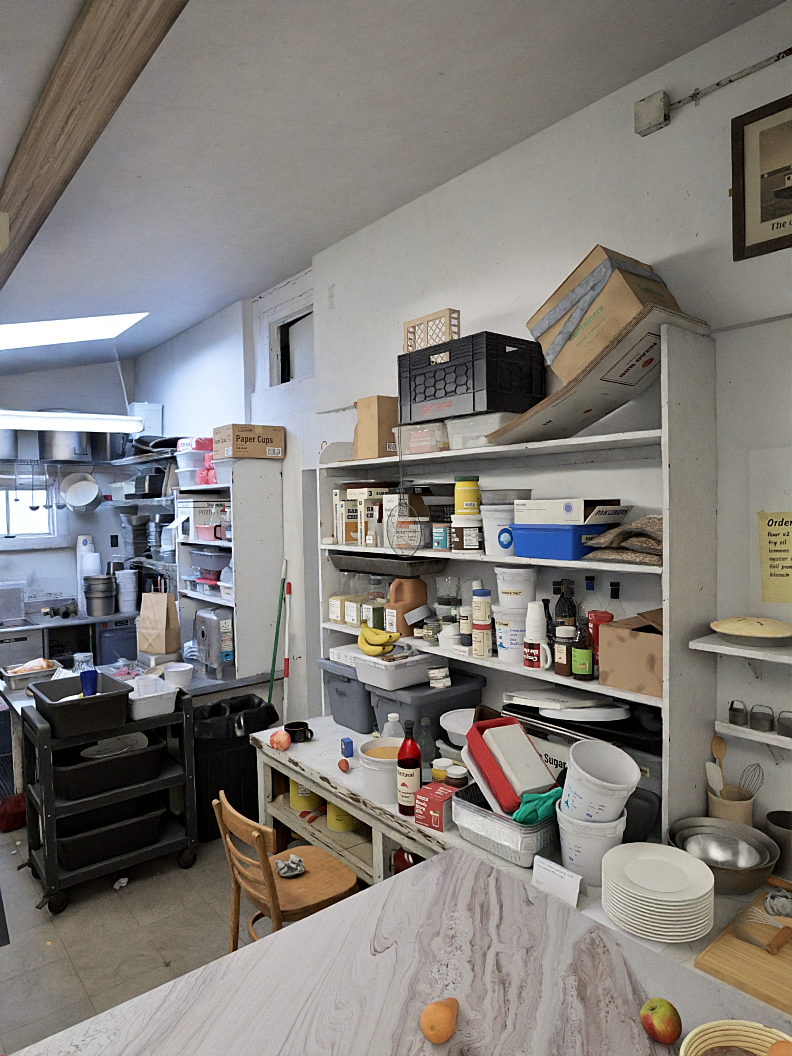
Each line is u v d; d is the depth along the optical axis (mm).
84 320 4798
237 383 4625
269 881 2169
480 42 1744
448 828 2155
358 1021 1280
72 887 3186
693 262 2062
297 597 4094
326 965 1444
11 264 2544
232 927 2433
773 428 1945
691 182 2055
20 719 3342
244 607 4029
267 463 4116
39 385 5779
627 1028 1244
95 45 1336
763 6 1823
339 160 2388
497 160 2666
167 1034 1250
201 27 1432
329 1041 1231
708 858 1885
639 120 2131
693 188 2051
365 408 2980
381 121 2125
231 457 3961
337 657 3199
